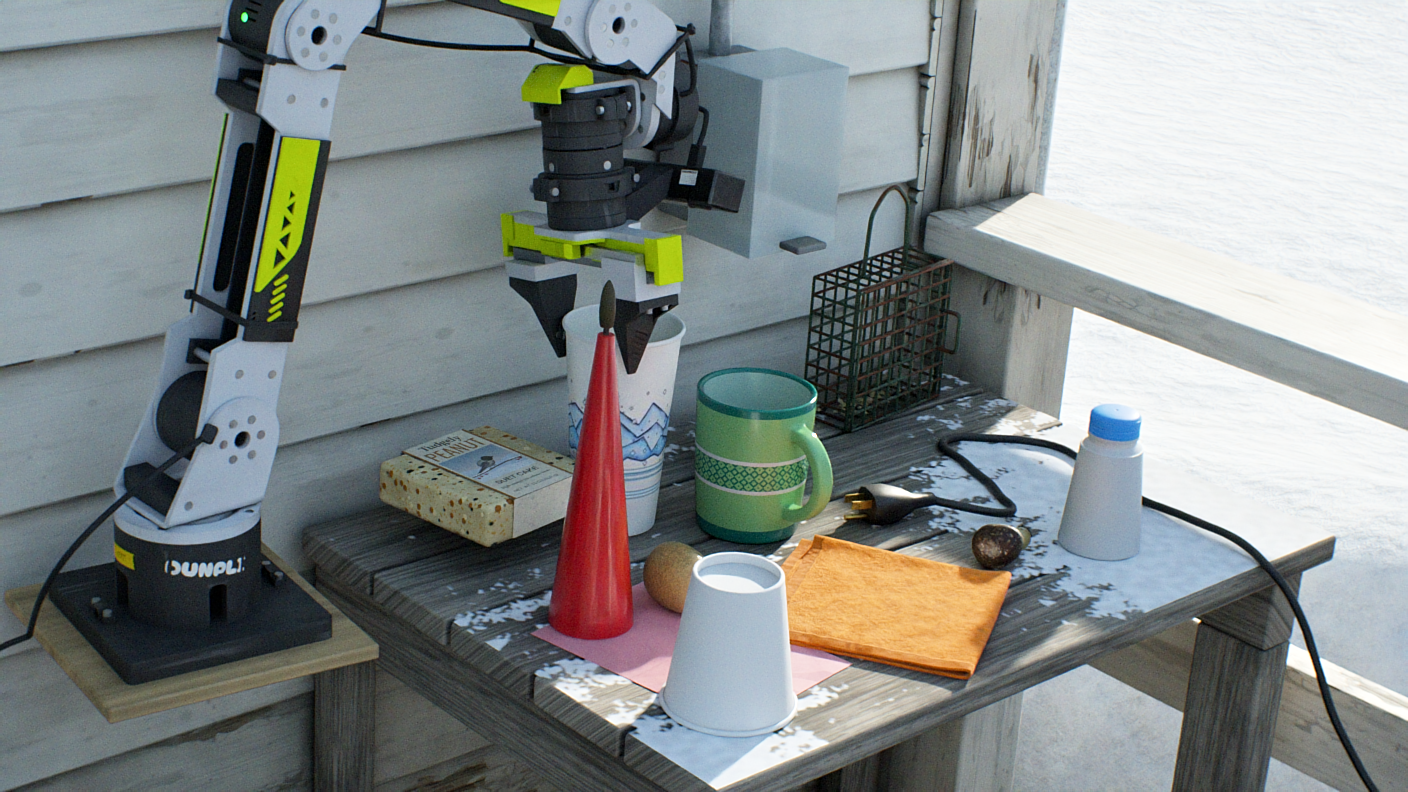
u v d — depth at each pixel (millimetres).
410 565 1682
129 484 1526
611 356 1542
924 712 1538
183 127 1577
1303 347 1822
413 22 1683
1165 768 2360
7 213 1519
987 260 2047
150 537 1494
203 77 1579
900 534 1785
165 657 1480
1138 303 1932
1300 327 1861
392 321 1754
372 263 1716
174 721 1727
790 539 1764
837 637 1602
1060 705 2461
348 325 1729
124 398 1617
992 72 2081
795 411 1713
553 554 1714
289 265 1490
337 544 1707
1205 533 1822
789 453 1725
